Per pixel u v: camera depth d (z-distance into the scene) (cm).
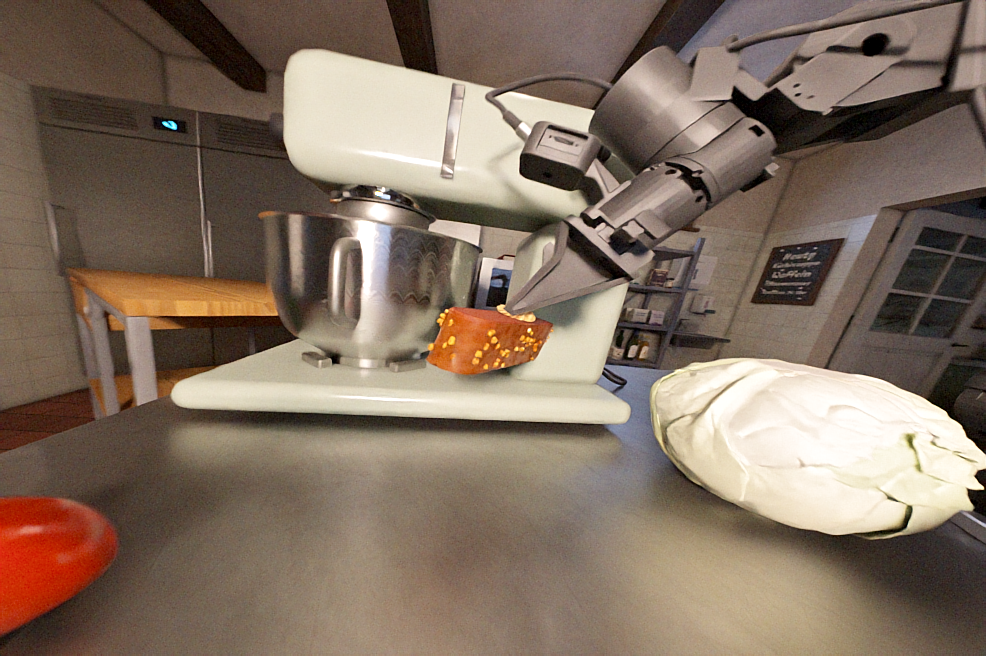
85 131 142.2
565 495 21.1
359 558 14.7
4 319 144.4
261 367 30.4
